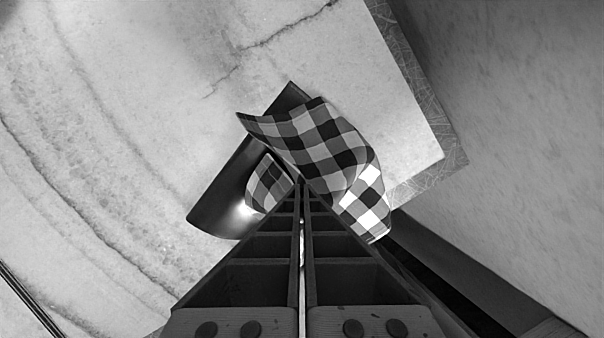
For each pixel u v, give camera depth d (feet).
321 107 0.708
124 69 0.721
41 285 0.742
